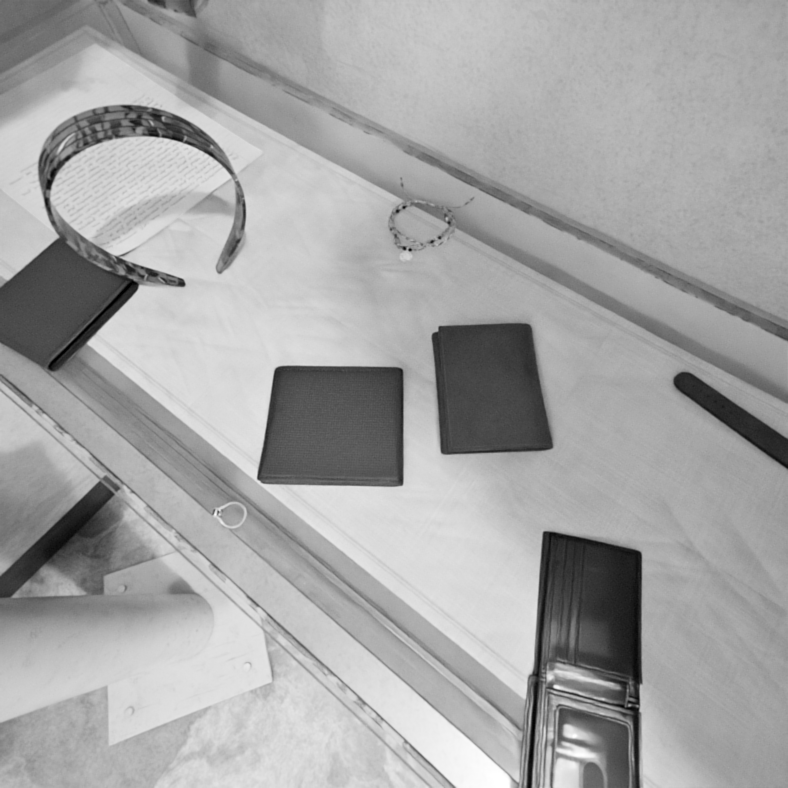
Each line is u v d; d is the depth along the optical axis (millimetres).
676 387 368
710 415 362
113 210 465
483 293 415
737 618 305
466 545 327
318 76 516
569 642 295
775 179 327
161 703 1091
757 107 304
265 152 496
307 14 464
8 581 1168
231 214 461
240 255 439
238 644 1136
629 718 280
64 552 1248
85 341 401
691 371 378
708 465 346
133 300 421
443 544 328
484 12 360
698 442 354
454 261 430
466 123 443
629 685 286
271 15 494
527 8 340
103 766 1059
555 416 365
